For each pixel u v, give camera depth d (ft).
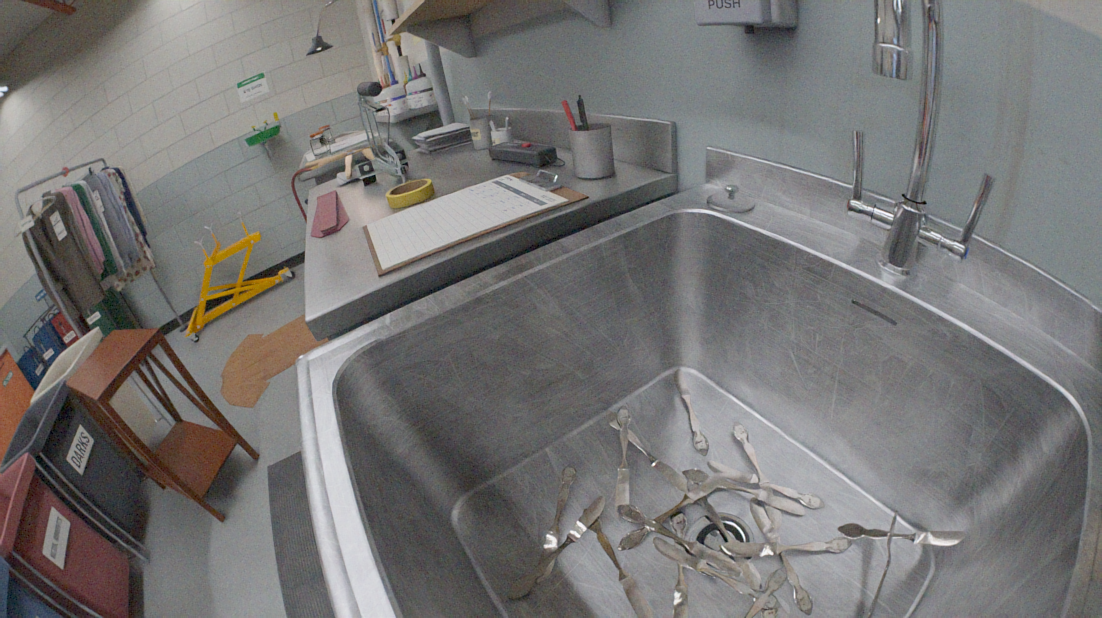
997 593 0.392
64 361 3.082
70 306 3.496
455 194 2.218
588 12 1.814
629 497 1.558
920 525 1.034
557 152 2.776
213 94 6.406
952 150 0.840
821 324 1.318
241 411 5.066
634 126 2.136
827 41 1.058
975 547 0.688
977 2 0.480
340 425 0.895
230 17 5.703
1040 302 0.648
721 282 1.714
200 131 6.601
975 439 0.800
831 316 1.266
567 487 1.625
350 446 0.867
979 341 0.757
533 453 1.800
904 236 0.978
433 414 1.398
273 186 8.407
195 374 6.055
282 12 6.449
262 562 3.006
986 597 0.429
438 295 1.325
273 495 3.759
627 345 1.849
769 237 1.398
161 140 5.993
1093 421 0.339
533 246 1.823
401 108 4.249
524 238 1.738
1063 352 0.557
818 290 1.283
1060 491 0.367
